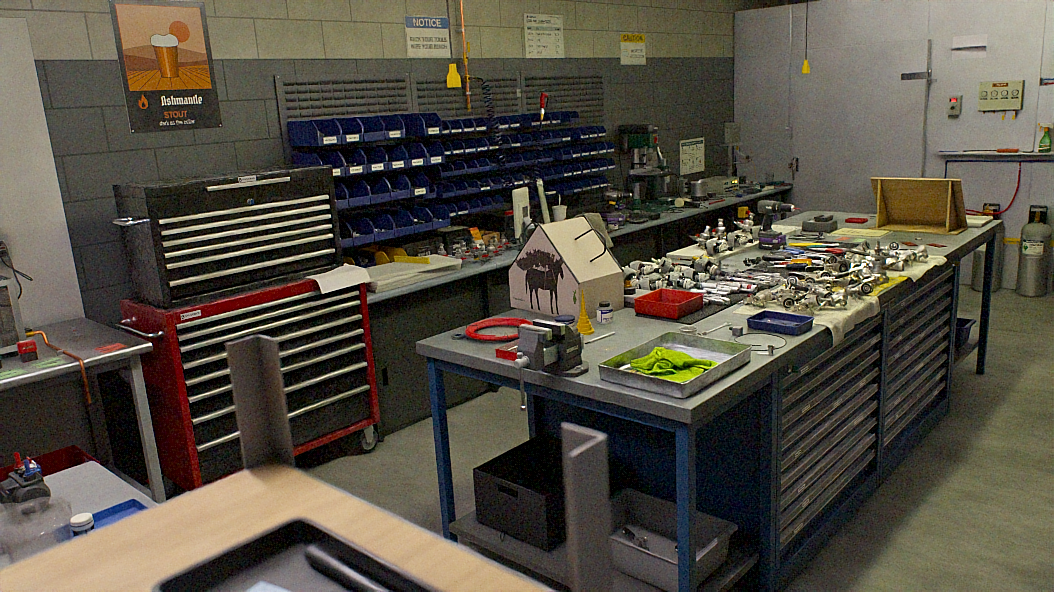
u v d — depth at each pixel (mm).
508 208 5615
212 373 3451
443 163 4981
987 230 4297
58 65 3452
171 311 3296
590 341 2733
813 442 2890
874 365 3349
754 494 2731
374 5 4615
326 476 3924
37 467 1805
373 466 4002
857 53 6883
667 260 3569
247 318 3543
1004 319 5763
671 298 3149
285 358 3723
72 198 3554
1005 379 4640
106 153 3637
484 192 5434
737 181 7264
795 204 7547
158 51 3751
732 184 7201
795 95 7324
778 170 7686
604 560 557
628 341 2730
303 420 3836
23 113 3374
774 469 2633
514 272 3219
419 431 4399
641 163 6238
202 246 3469
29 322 3483
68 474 1995
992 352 5100
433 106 5014
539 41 5676
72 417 3659
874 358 3280
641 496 2903
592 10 6077
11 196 3377
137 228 3370
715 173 7742
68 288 3583
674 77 7016
